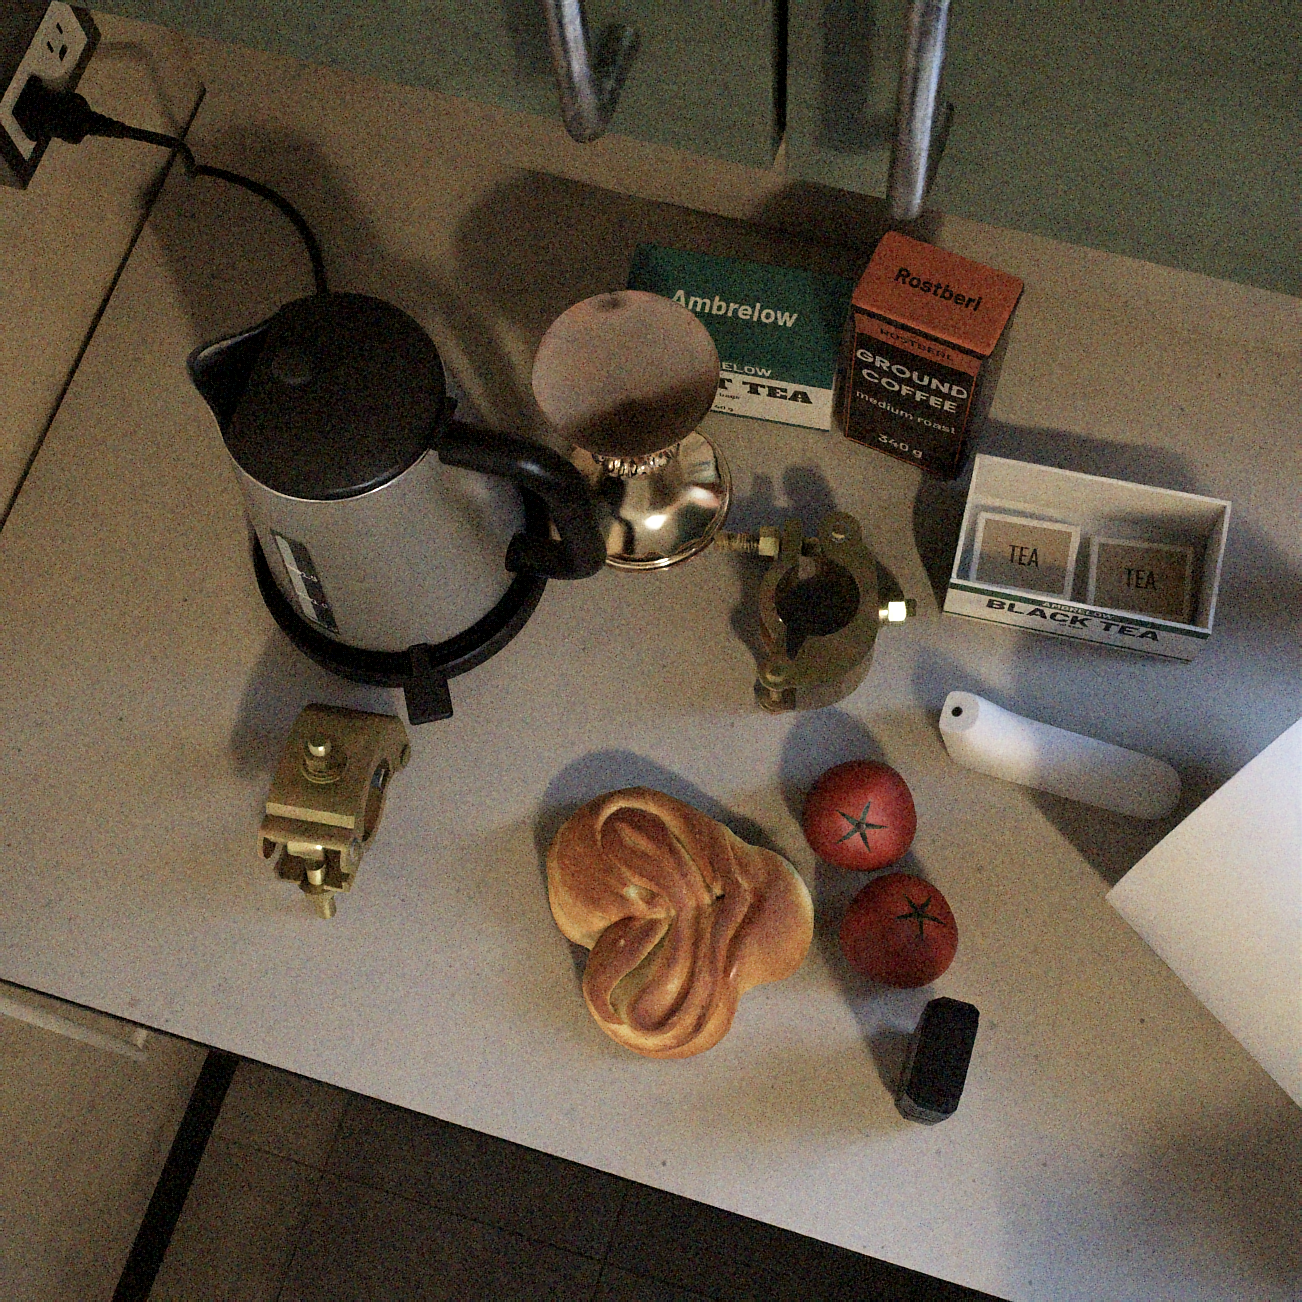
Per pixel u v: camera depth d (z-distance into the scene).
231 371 0.979
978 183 0.556
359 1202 1.899
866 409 1.108
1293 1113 1.014
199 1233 1.896
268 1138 1.924
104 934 1.076
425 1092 1.038
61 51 1.016
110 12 0.614
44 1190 1.550
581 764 1.098
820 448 1.159
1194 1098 1.019
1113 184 0.536
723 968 1.017
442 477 0.964
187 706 1.120
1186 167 0.519
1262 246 0.543
